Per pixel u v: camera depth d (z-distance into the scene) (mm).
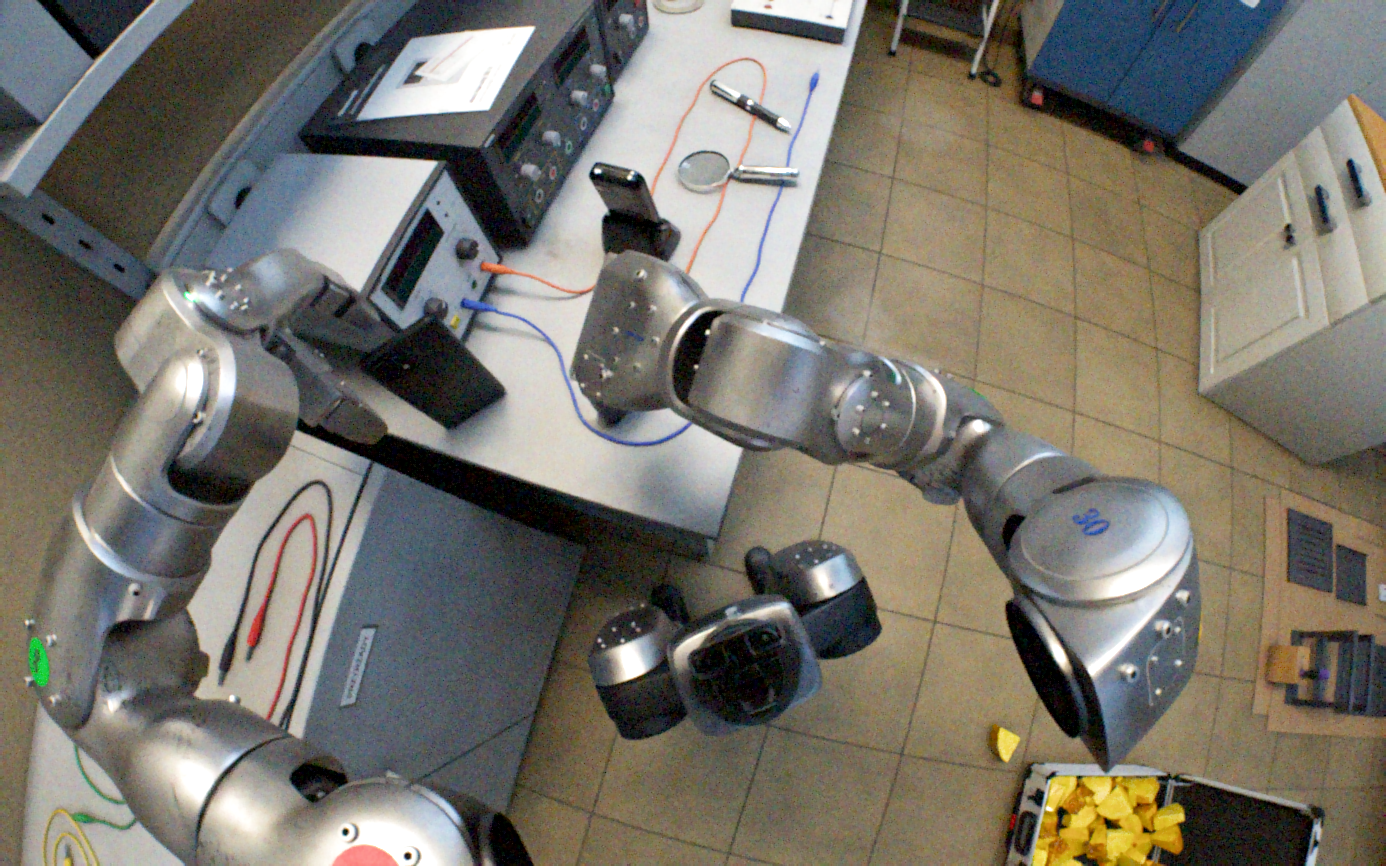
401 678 513
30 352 315
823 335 1414
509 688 870
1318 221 963
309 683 370
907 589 1212
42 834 277
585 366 283
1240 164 1520
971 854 1007
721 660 423
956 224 1541
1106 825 963
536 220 562
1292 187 1083
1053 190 1606
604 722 1117
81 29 146
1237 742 1045
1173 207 1618
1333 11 846
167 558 147
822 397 211
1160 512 150
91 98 169
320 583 393
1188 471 1297
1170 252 1546
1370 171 776
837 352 220
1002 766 1074
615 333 264
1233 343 1257
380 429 300
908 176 1599
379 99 455
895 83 1753
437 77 461
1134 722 131
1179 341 1432
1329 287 900
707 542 861
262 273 222
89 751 118
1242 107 1318
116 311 410
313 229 398
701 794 1068
